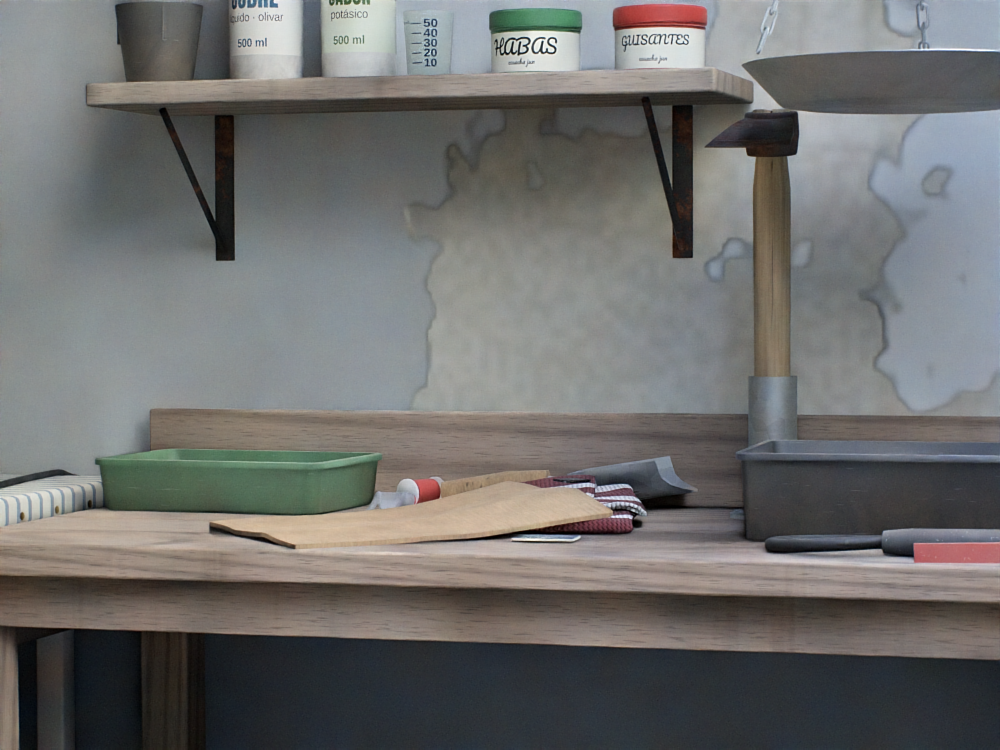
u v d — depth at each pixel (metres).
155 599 2.323
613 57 2.700
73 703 2.828
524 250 2.730
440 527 2.350
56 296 2.874
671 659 2.703
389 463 2.738
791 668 2.670
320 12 2.783
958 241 2.613
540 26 2.576
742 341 2.672
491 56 2.615
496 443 2.707
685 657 2.699
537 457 2.695
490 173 2.737
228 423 2.784
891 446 2.449
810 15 2.643
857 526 2.283
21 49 2.876
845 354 2.645
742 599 2.183
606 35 2.701
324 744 2.806
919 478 2.267
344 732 2.800
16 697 2.399
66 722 2.812
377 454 2.698
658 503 2.663
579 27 2.602
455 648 2.764
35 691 2.894
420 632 2.259
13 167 2.882
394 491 2.738
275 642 2.817
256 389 2.815
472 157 2.743
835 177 2.642
